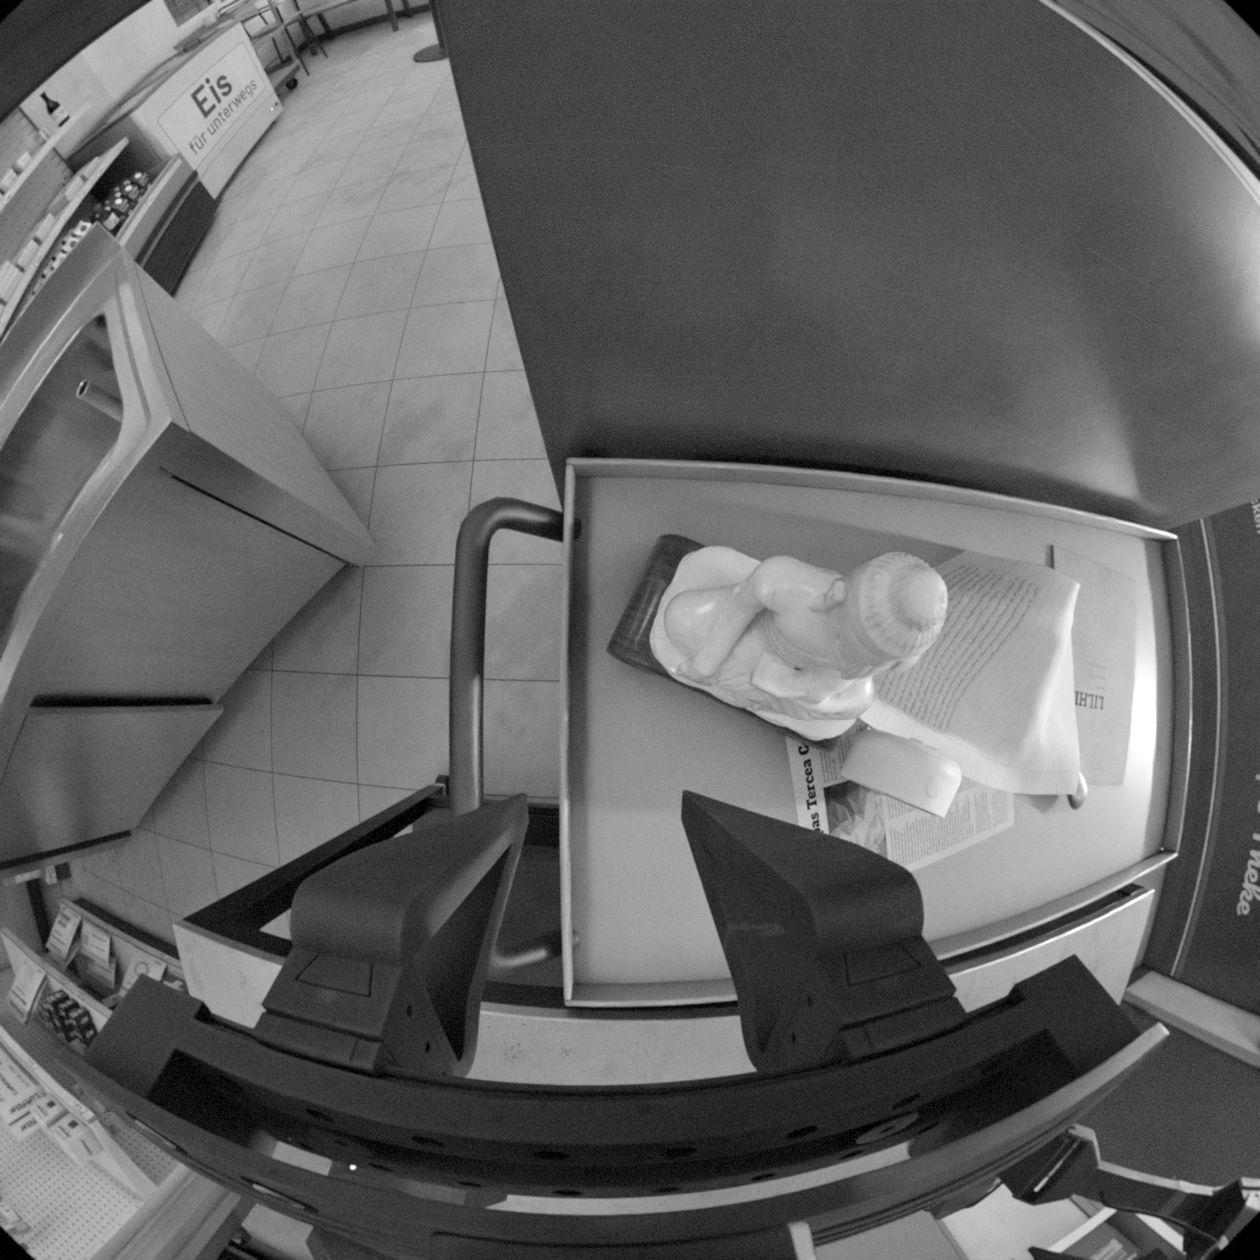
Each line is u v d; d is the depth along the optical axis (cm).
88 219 93.4
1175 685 40.3
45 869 95.7
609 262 19.3
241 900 40.5
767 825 9.9
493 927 10.0
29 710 47.0
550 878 89.7
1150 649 40.9
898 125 10.1
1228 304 9.3
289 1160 27.2
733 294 21.2
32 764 51.3
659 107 11.1
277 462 78.8
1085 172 8.3
